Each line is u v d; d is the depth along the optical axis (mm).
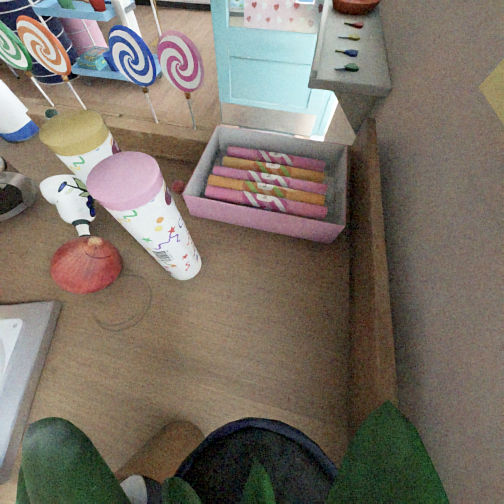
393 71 373
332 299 268
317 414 213
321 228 276
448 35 244
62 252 219
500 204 147
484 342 138
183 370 232
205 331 250
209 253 300
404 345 206
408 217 243
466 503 128
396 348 216
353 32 470
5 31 294
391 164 308
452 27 240
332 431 206
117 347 243
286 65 1449
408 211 245
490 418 126
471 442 133
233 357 237
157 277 283
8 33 296
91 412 215
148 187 135
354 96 433
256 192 304
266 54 1415
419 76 285
